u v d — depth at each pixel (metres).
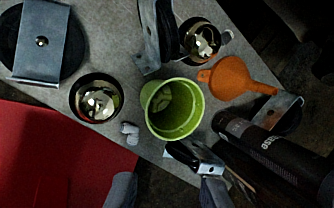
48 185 0.786
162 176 1.068
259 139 0.330
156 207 1.110
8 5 0.263
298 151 0.283
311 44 1.211
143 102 0.325
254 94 0.465
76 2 0.290
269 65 0.967
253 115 0.462
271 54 0.968
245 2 0.969
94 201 0.944
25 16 0.247
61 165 0.842
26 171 0.798
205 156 0.332
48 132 0.789
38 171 0.815
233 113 0.457
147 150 0.400
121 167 0.948
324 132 1.513
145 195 1.060
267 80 0.468
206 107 0.425
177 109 0.361
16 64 0.244
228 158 0.407
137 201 1.052
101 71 0.328
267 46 0.968
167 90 0.381
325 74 0.488
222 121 0.407
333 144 1.604
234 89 0.381
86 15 0.299
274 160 0.299
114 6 0.309
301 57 1.209
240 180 0.380
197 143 0.385
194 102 0.328
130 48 0.335
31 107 0.744
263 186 0.330
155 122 0.336
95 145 0.873
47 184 0.789
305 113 1.368
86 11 0.298
